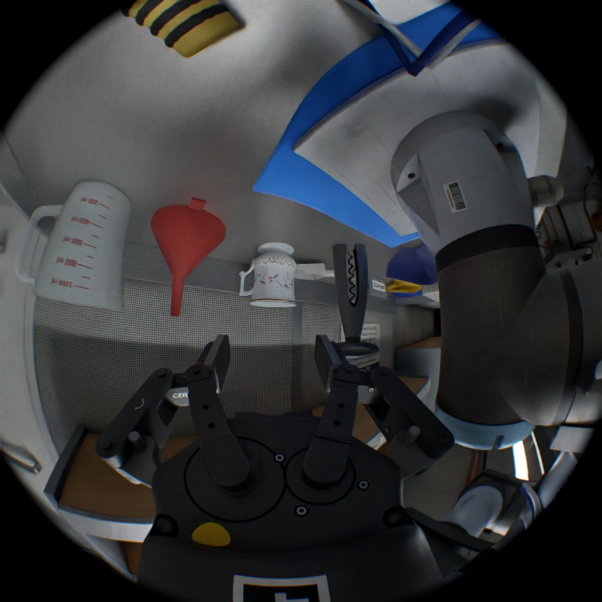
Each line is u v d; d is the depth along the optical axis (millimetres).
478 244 66
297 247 334
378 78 54
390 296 839
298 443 51
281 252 315
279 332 480
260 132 109
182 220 198
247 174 156
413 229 215
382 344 816
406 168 97
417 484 524
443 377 88
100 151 77
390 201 167
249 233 281
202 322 366
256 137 113
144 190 152
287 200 200
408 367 832
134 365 263
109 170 104
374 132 91
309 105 84
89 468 76
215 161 135
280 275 301
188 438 284
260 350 440
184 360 329
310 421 61
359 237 283
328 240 301
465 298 75
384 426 70
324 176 158
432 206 95
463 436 54
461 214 72
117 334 252
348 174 139
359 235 276
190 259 228
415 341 1164
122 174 117
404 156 94
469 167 57
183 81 52
